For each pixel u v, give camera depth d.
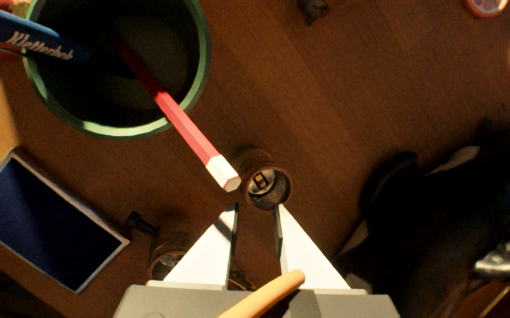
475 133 0.311
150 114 0.175
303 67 0.239
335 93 0.253
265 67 0.231
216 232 0.138
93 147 0.212
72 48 0.120
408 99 0.275
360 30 0.244
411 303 0.228
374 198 0.268
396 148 0.286
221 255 0.123
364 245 0.265
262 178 0.210
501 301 0.413
